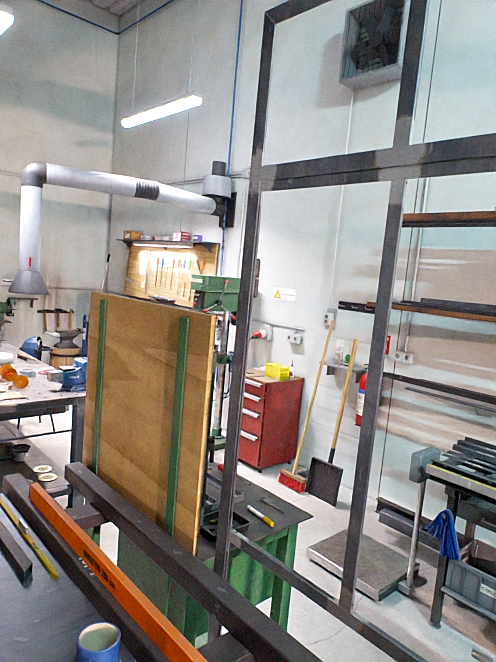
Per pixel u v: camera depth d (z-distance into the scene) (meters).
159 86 6.154
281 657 1.018
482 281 3.278
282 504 1.822
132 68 6.640
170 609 1.587
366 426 0.961
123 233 6.898
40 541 1.421
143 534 1.426
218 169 4.981
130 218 6.745
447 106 3.435
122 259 6.931
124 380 1.670
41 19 6.206
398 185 0.905
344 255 4.105
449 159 0.828
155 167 6.253
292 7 1.086
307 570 2.912
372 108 3.883
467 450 2.562
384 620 2.538
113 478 1.741
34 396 3.016
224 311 4.719
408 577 2.740
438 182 3.492
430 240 3.544
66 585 1.241
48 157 6.509
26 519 1.532
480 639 2.462
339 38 4.107
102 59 6.793
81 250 6.996
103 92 6.871
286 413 4.364
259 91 1.166
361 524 0.972
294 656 1.014
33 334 6.720
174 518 1.456
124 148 6.838
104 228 7.177
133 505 1.638
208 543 1.519
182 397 1.408
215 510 1.731
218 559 1.299
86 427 1.900
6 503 1.618
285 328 4.619
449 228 3.439
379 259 3.858
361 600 2.681
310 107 4.351
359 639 2.387
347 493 4.019
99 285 7.256
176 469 1.433
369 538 3.186
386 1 3.621
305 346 4.439
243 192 4.993
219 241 5.324
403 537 3.395
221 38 5.244
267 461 4.288
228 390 5.132
